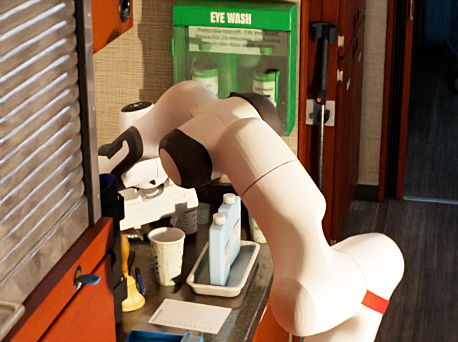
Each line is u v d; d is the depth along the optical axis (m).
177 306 2.064
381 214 4.765
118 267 1.958
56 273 1.389
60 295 1.372
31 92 1.296
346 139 4.119
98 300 1.533
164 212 2.183
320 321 1.419
